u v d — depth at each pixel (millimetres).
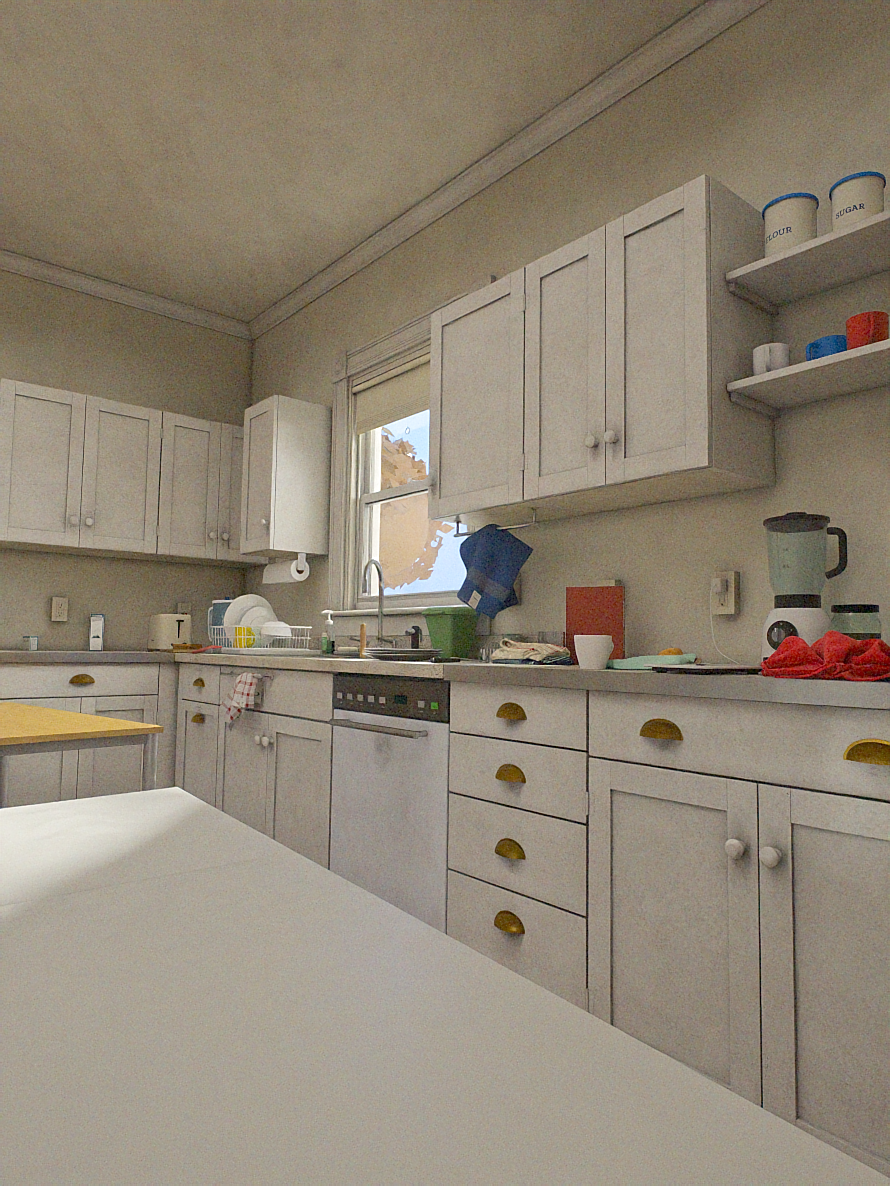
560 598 2602
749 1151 296
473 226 3069
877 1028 1241
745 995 1404
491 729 1956
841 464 1916
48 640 3799
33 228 3506
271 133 2831
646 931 1582
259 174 3079
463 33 2357
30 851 723
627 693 1642
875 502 1850
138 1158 296
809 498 1973
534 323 2315
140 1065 361
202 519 4008
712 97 2261
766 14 2143
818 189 2001
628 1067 354
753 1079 1384
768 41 2134
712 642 2159
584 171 2631
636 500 2274
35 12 2301
